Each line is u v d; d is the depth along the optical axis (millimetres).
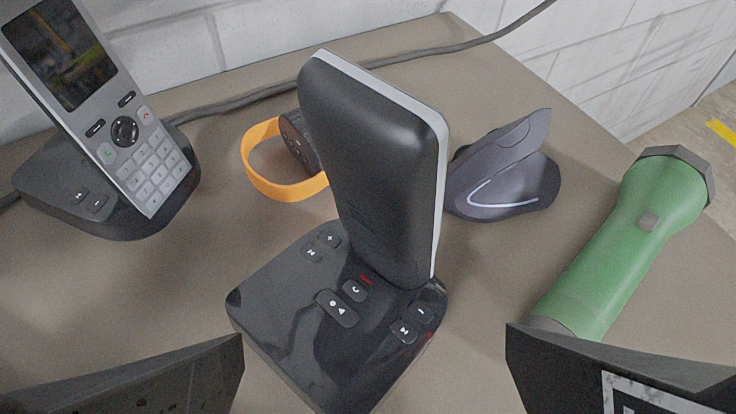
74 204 238
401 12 467
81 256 265
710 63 1343
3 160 313
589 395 63
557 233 296
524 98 393
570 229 299
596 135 366
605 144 359
